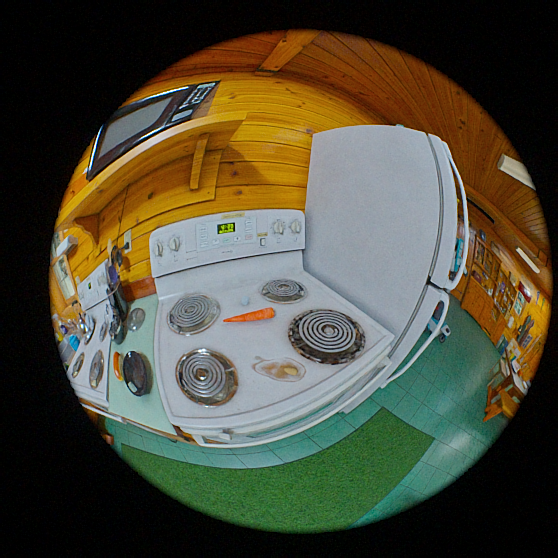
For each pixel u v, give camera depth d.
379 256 0.526
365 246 0.568
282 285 0.760
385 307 0.539
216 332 0.439
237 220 0.599
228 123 0.198
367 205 0.511
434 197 0.275
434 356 1.269
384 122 0.708
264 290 0.697
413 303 0.435
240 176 0.590
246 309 0.559
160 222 0.448
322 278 0.814
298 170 0.724
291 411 0.286
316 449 0.551
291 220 0.737
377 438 0.540
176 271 0.531
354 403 0.734
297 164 0.702
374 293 0.574
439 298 0.352
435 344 1.454
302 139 0.619
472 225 1.591
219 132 0.245
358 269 0.619
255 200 0.695
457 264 1.231
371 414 0.830
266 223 0.676
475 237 1.596
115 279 0.215
